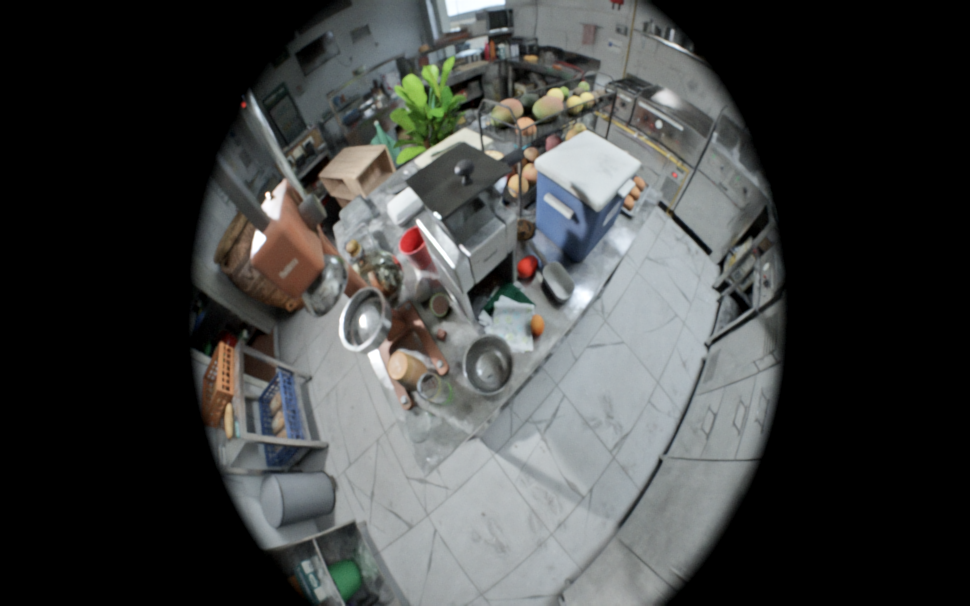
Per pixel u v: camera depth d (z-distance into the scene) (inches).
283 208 7.03
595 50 67.50
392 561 38.11
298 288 8.53
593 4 50.75
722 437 23.04
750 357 24.85
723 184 42.34
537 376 54.72
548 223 25.43
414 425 20.22
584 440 46.53
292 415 45.50
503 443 49.18
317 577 21.47
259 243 6.15
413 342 23.95
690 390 45.09
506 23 82.95
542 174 21.19
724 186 42.28
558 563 35.17
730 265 48.17
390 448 51.12
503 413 52.14
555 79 96.31
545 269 24.49
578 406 50.10
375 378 59.78
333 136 122.00
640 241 67.48
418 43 144.29
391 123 81.40
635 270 63.04
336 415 56.05
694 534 16.08
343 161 59.65
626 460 42.44
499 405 20.21
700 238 64.89
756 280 30.96
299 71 91.94
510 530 40.32
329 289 10.13
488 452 48.71
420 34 138.62
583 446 46.00
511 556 37.52
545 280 23.71
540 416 50.61
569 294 23.66
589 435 46.79
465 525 41.82
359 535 37.20
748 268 39.55
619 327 56.48
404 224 33.61
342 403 57.50
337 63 111.11
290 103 101.42
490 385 20.68
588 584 26.20
